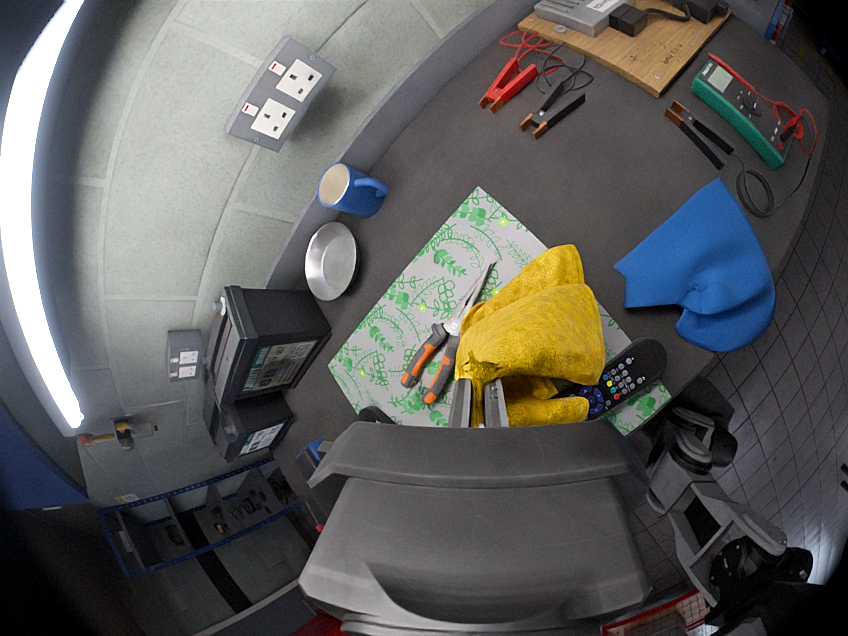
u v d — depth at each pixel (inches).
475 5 11.38
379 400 19.05
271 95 9.39
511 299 14.17
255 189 14.63
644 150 10.78
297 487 25.84
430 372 17.07
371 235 19.35
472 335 12.28
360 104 14.72
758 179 6.98
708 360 9.46
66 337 6.97
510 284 14.07
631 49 9.35
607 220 12.20
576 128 12.56
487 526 2.03
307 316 20.12
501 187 14.89
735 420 27.32
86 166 4.37
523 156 14.18
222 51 6.55
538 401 7.05
